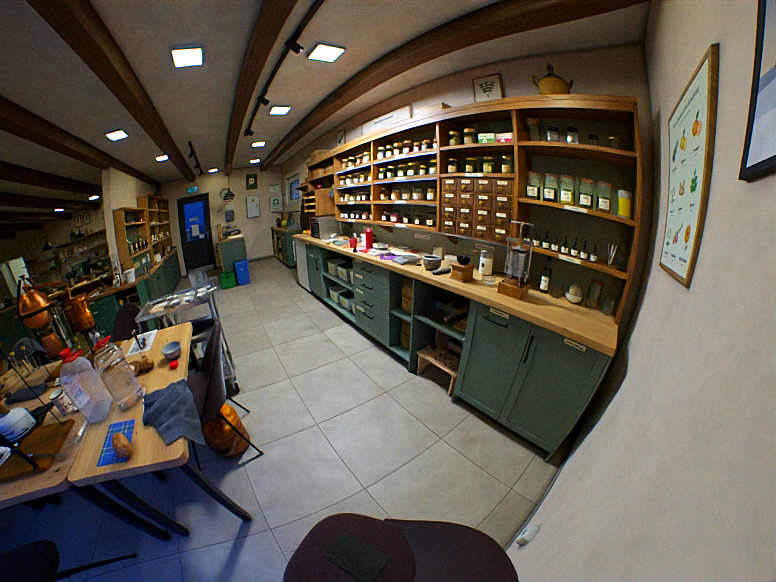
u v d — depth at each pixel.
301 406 1.647
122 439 0.349
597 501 0.264
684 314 0.249
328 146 3.484
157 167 2.652
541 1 0.325
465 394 1.552
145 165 2.259
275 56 1.038
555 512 0.465
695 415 0.114
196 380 1.140
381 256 2.082
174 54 0.544
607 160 0.785
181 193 4.349
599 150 0.713
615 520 0.153
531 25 0.488
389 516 0.877
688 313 0.230
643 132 0.539
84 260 2.659
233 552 0.518
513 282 1.286
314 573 0.343
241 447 1.157
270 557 0.557
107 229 1.615
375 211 2.486
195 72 0.848
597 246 1.069
